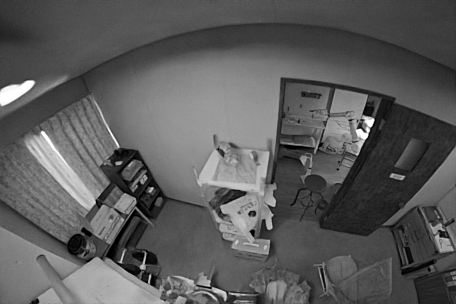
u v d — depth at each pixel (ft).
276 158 4.796
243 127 4.373
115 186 5.617
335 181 9.230
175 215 7.981
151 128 5.218
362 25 1.410
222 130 4.605
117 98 4.577
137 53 3.336
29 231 1.875
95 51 1.679
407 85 2.280
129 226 6.194
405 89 2.360
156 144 5.749
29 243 1.524
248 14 1.763
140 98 4.402
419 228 3.967
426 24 0.555
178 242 6.753
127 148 6.505
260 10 1.535
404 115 2.561
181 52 3.221
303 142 11.591
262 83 3.417
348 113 7.501
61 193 3.551
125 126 5.491
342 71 2.720
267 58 2.995
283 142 11.746
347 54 2.443
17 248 1.221
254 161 4.289
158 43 3.102
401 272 4.091
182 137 5.165
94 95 4.682
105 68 3.764
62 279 2.113
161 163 6.533
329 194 8.498
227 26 2.662
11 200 1.753
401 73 2.187
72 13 0.420
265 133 4.338
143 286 3.253
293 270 5.530
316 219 7.356
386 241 5.558
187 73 3.593
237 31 2.708
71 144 3.977
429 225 3.529
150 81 3.917
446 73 1.593
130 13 0.855
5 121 1.620
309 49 2.635
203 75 3.565
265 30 2.587
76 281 2.291
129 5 0.695
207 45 3.026
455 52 0.710
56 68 0.467
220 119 4.361
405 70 2.099
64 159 3.763
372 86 2.675
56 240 3.092
